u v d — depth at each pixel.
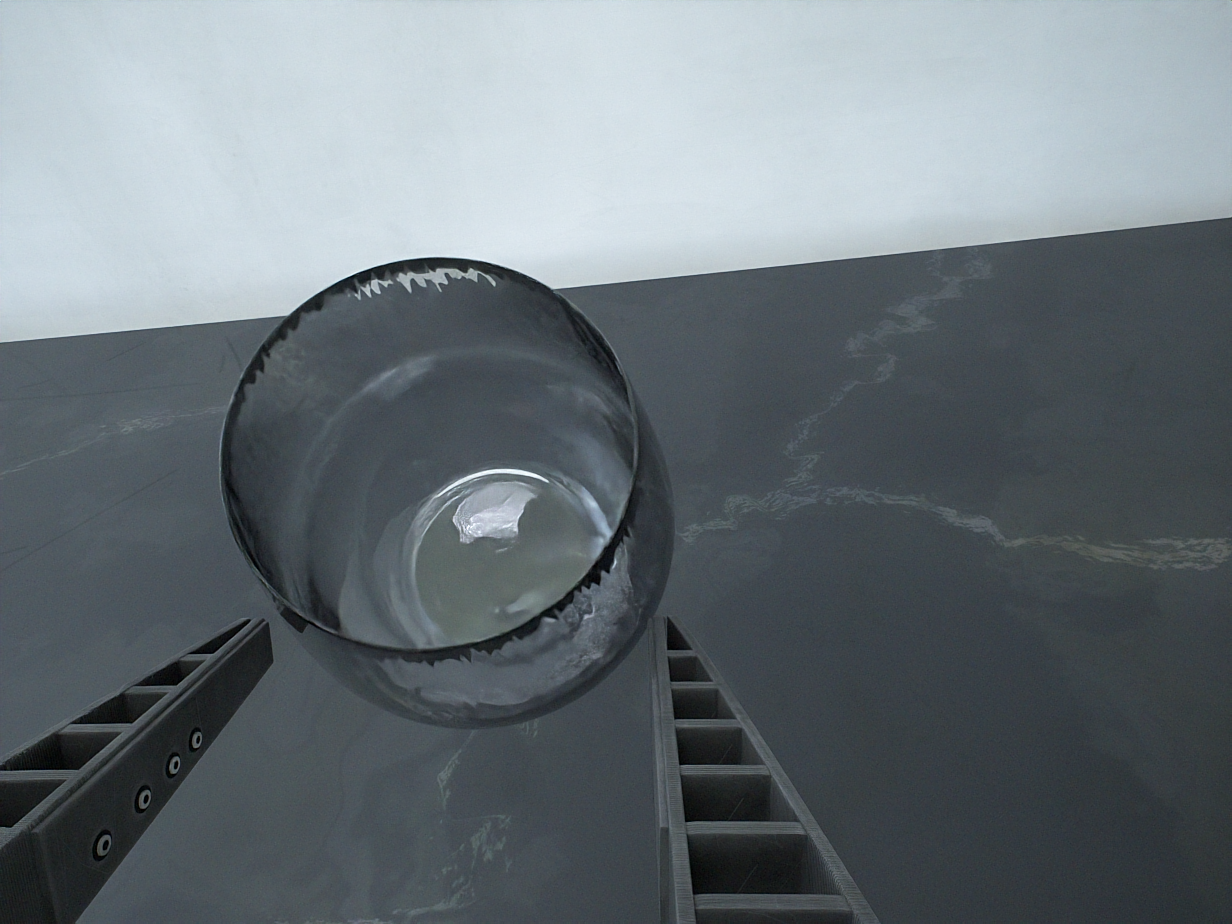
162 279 1.004
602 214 0.909
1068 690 0.427
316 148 0.890
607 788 0.420
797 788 0.406
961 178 0.856
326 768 0.452
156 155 0.909
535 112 0.848
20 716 0.512
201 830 0.435
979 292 0.733
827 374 0.670
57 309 1.043
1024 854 0.370
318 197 0.924
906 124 0.828
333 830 0.424
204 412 0.759
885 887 0.367
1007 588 0.482
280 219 0.944
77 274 1.010
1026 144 0.831
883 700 0.437
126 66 0.854
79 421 0.777
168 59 0.846
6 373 0.874
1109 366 0.627
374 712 0.476
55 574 0.611
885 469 0.574
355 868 0.407
